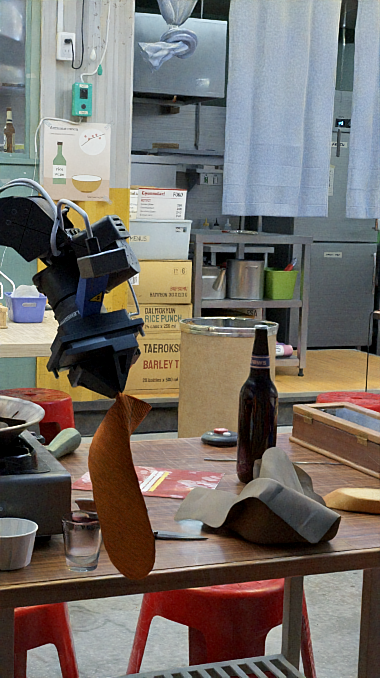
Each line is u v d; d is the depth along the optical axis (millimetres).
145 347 4975
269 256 8005
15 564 1216
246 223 8315
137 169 5384
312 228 7690
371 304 7950
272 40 5037
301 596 1812
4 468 1298
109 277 1223
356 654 2800
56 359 1208
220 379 4392
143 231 4941
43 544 1310
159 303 4986
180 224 5000
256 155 5114
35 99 4554
